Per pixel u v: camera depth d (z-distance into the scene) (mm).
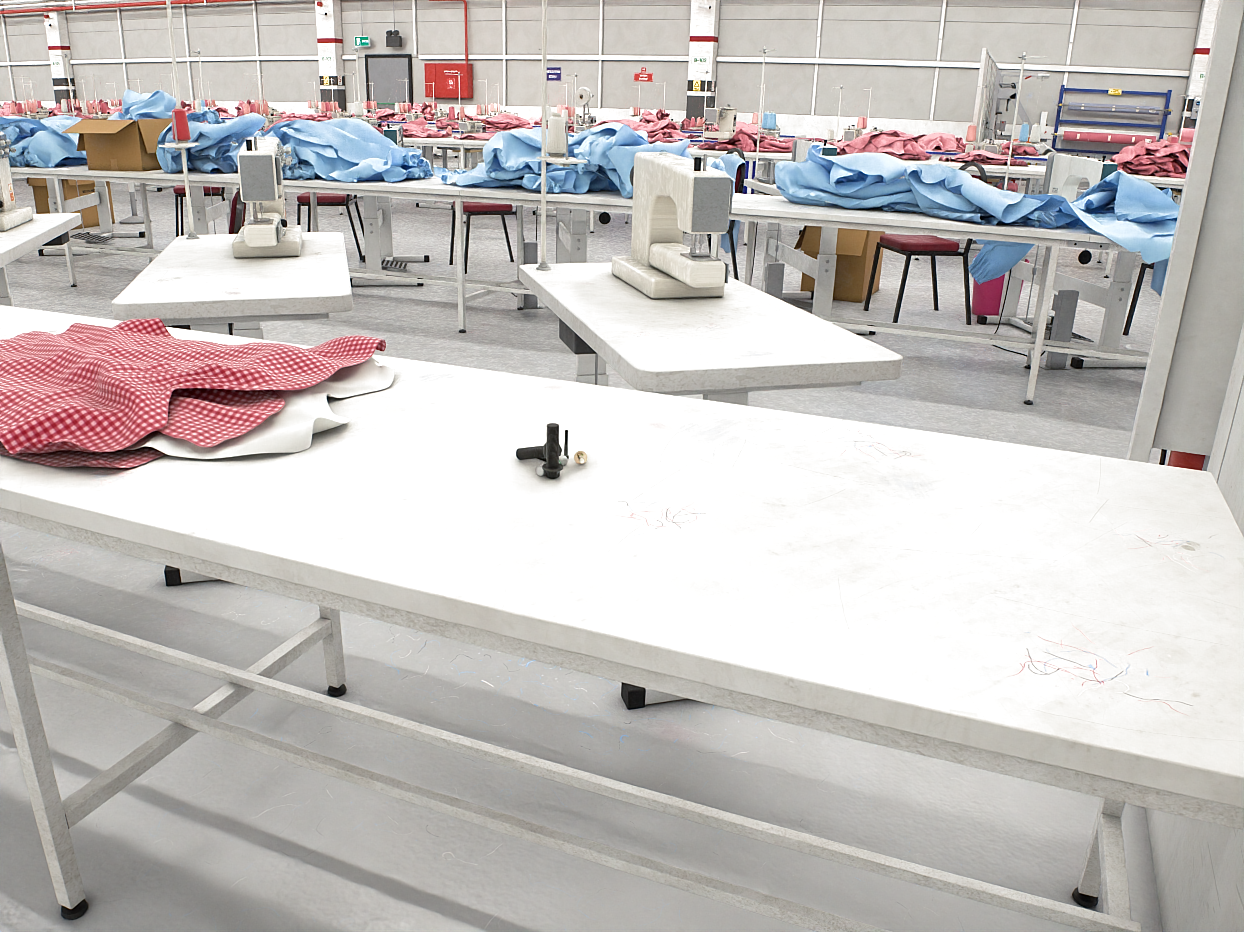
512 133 4989
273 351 1536
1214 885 1301
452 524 1099
